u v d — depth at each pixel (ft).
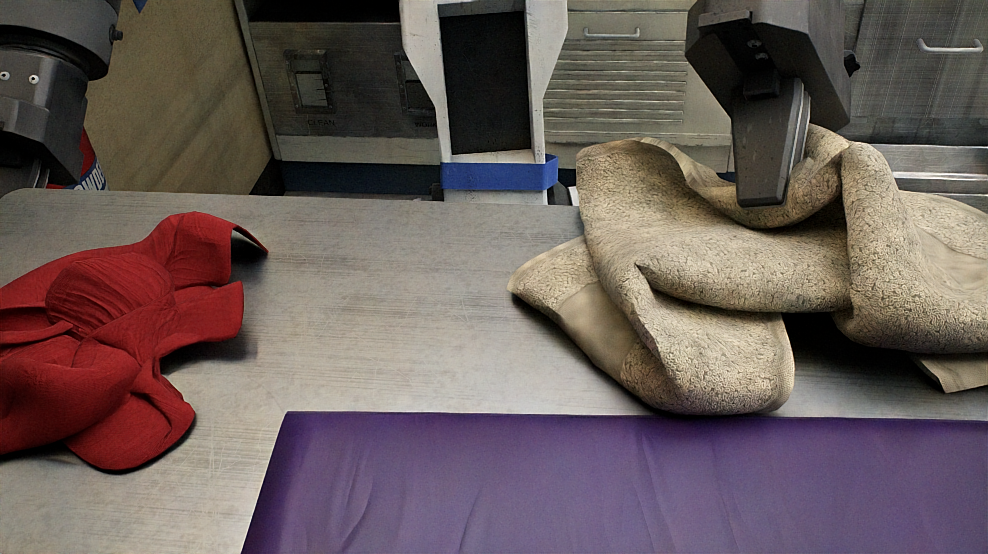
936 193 5.652
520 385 1.233
